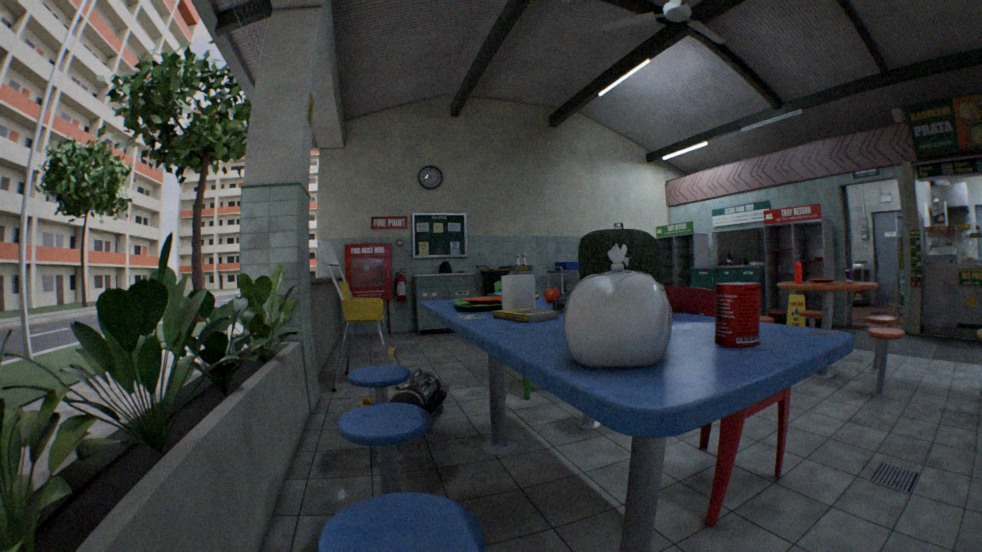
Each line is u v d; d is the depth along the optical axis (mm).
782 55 3358
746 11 3005
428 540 534
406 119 5684
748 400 384
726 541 890
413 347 4555
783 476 1159
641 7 3234
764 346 551
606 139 6936
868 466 977
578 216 6739
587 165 6793
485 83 5563
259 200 2051
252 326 1646
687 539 953
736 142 5753
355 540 513
